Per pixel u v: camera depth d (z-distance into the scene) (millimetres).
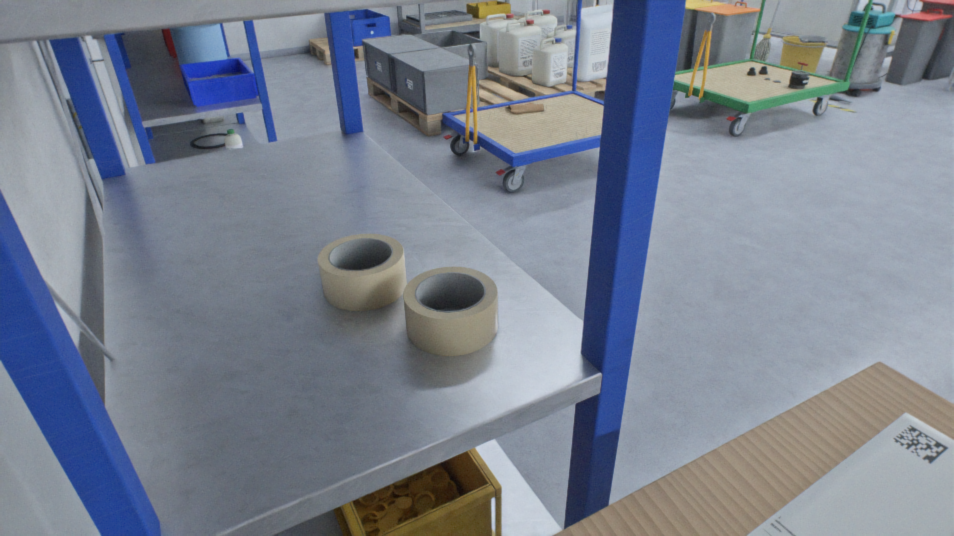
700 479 568
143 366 644
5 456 209
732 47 4704
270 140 2966
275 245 865
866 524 524
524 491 973
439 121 4031
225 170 1110
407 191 1017
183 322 710
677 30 458
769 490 556
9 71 762
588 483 715
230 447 546
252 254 844
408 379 619
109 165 1080
